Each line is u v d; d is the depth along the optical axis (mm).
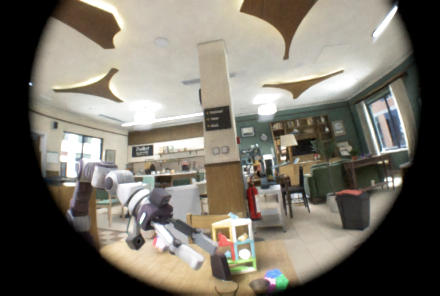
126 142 7254
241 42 2705
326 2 2045
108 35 2069
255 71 3674
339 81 4728
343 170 3443
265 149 6467
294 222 2658
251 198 1998
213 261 512
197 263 181
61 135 4335
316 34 2667
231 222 578
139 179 6108
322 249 1667
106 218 3630
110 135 6373
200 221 1101
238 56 3068
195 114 6240
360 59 3573
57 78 2924
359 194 1985
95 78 3165
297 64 3568
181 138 7043
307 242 1919
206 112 2258
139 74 3262
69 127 4655
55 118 4202
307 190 3590
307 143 6209
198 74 3530
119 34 2208
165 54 2778
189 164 6222
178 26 2238
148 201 251
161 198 246
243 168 6357
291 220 2770
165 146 6922
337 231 2010
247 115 6965
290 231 2345
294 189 3206
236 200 1890
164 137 7174
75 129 4863
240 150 6295
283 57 3108
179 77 3563
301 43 2875
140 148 7160
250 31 2485
